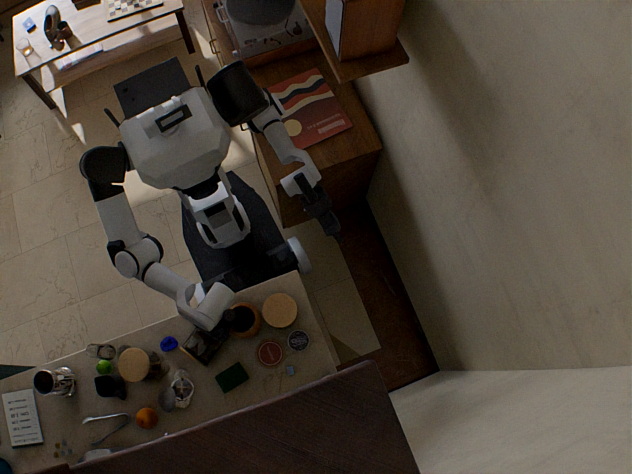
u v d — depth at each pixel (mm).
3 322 2451
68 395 1493
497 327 1494
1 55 2909
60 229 2595
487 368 1703
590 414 722
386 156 1976
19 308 2474
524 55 871
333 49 1341
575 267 969
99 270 2541
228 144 1349
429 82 1332
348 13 1127
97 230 2597
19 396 1483
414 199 1841
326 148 1892
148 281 1283
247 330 1491
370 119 1994
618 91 667
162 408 1469
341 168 1967
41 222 2603
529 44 841
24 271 2528
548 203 991
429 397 1689
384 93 1716
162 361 1540
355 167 2017
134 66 2870
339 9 1146
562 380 1046
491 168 1182
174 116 1142
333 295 2533
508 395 1165
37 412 1477
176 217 2624
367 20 1172
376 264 2578
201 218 1741
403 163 1809
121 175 1227
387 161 1989
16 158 2704
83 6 2470
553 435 718
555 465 593
